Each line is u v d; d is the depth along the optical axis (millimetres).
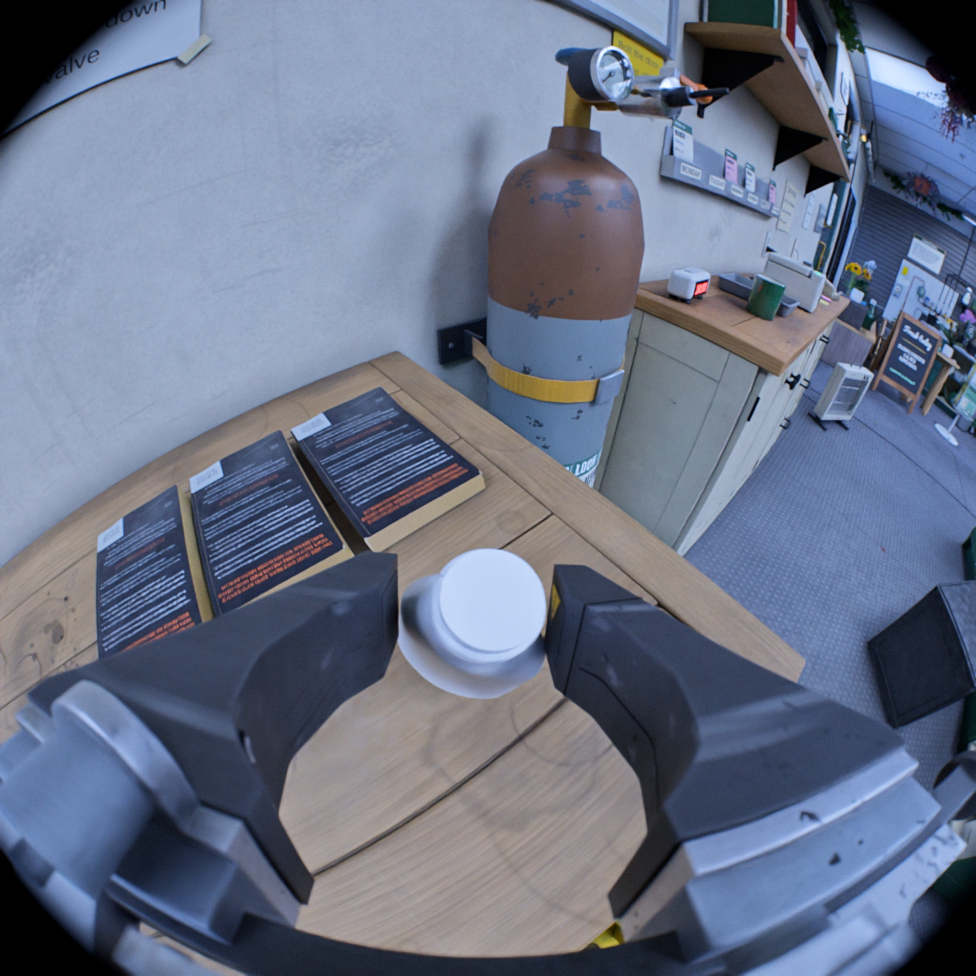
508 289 424
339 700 72
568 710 210
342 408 377
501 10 240
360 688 77
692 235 831
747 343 599
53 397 221
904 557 1323
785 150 800
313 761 177
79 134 93
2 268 105
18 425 194
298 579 246
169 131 165
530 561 286
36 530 252
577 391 492
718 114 576
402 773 179
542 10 257
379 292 456
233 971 64
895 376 2523
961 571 1222
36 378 195
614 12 284
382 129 308
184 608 213
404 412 377
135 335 271
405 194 386
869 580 1245
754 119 657
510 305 436
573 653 81
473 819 163
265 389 427
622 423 962
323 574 80
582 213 335
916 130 926
